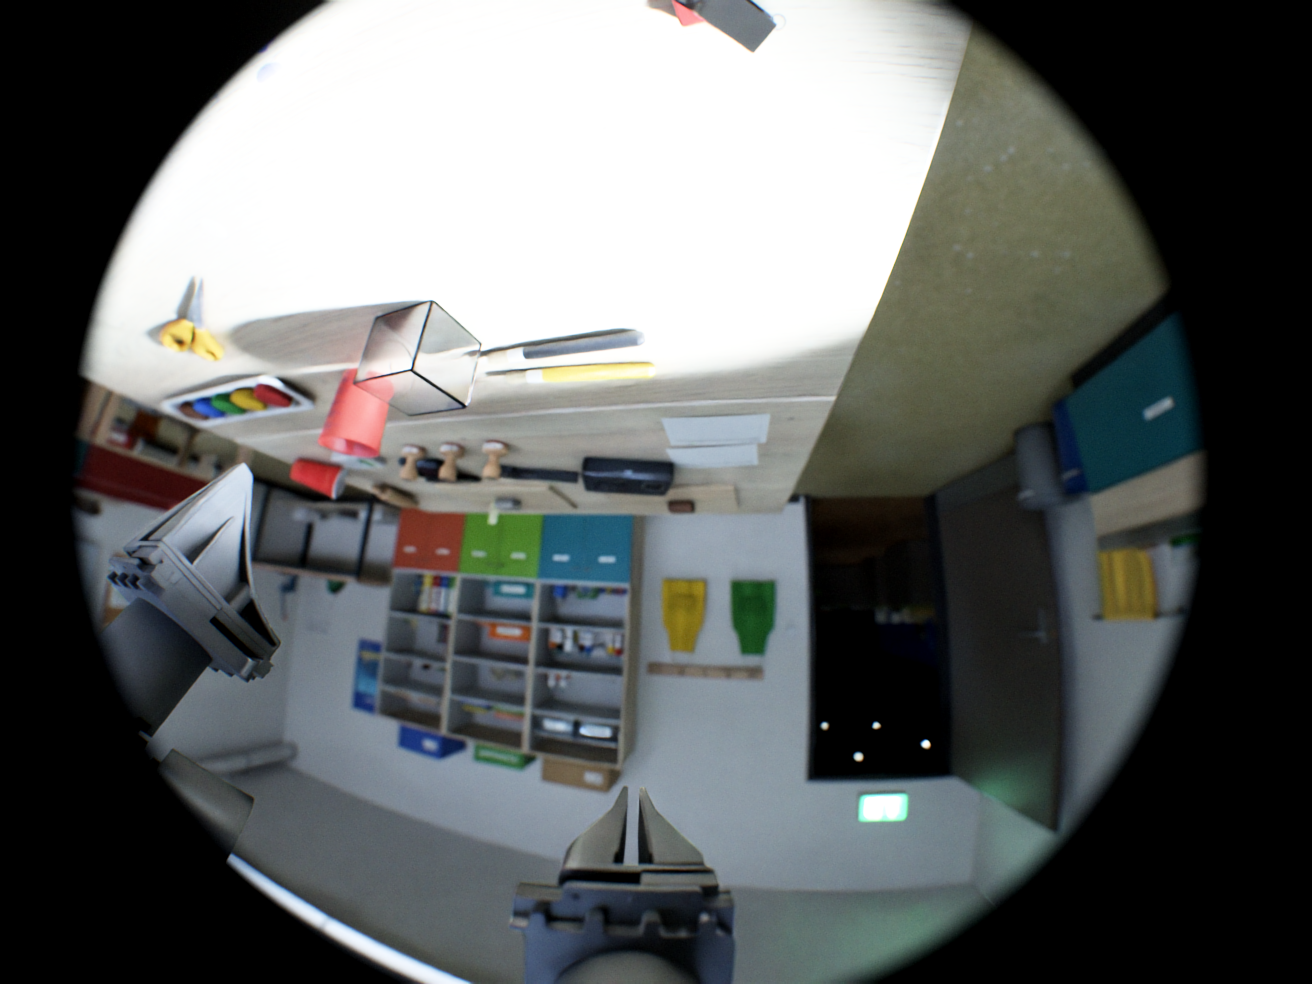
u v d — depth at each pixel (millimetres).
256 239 263
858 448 2235
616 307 361
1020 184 678
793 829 2494
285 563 3328
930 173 712
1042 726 1633
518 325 389
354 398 451
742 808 2617
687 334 394
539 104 190
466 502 1193
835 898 2186
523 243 291
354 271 311
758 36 145
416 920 1809
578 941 108
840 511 3750
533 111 194
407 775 3158
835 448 2256
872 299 324
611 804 2801
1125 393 999
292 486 3919
